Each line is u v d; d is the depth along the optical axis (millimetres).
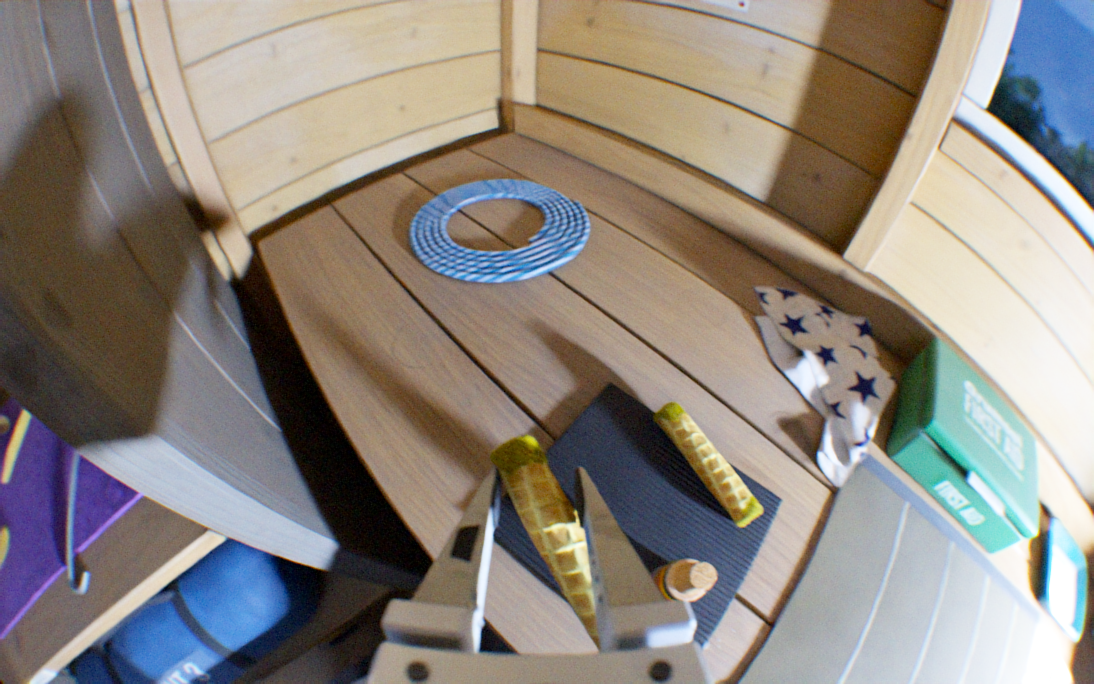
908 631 189
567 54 667
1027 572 174
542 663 75
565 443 326
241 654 309
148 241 204
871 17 265
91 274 103
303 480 349
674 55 520
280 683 572
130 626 216
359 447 314
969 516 235
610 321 427
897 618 201
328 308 420
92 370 86
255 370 420
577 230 520
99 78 114
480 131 811
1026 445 222
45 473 138
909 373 364
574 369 383
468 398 356
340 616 453
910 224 385
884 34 267
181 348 208
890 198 350
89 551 123
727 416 354
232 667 295
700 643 217
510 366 382
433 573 112
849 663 185
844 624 211
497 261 473
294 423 477
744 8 386
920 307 424
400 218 545
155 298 189
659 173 587
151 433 120
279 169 529
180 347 206
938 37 208
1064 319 205
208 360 259
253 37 349
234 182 475
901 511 273
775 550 267
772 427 346
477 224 542
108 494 160
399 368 372
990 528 210
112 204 143
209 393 227
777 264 514
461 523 143
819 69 370
